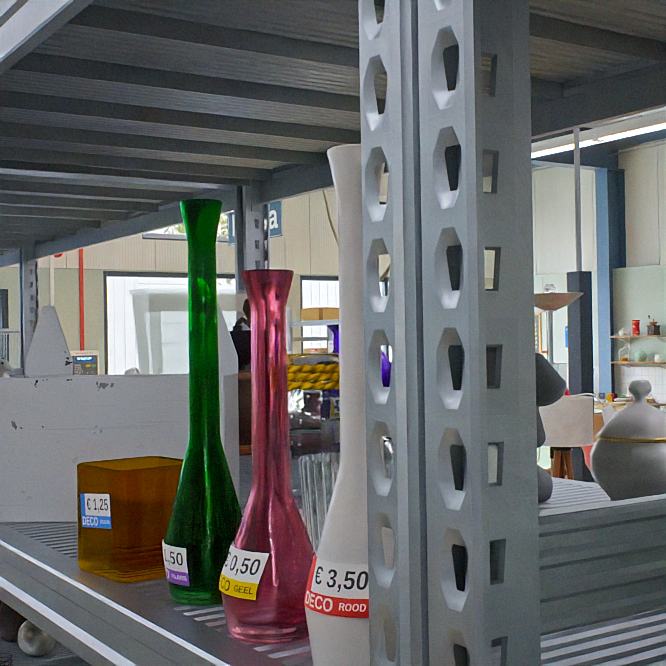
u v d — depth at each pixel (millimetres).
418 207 365
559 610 390
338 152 474
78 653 670
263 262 1679
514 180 361
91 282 11092
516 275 360
